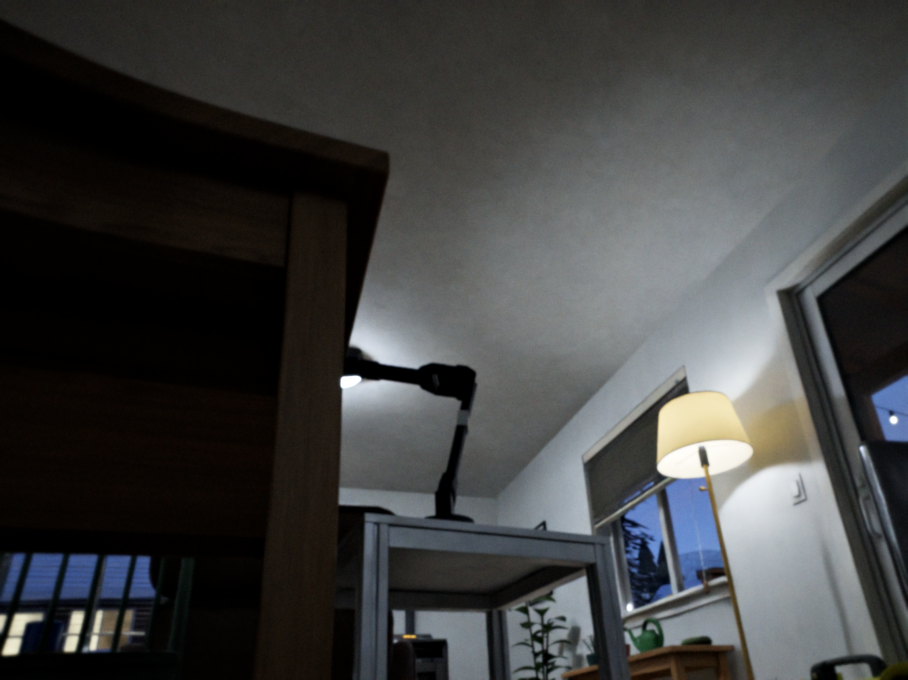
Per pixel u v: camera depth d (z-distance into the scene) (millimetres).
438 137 2438
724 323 3123
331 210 525
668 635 3350
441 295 3277
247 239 495
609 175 2650
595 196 2747
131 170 483
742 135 2519
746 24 2152
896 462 1056
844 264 2557
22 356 582
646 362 3750
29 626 1681
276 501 416
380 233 2866
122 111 467
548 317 3501
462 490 5823
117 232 460
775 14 2140
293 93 2250
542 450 5092
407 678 1922
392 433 4675
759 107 2416
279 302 661
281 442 433
